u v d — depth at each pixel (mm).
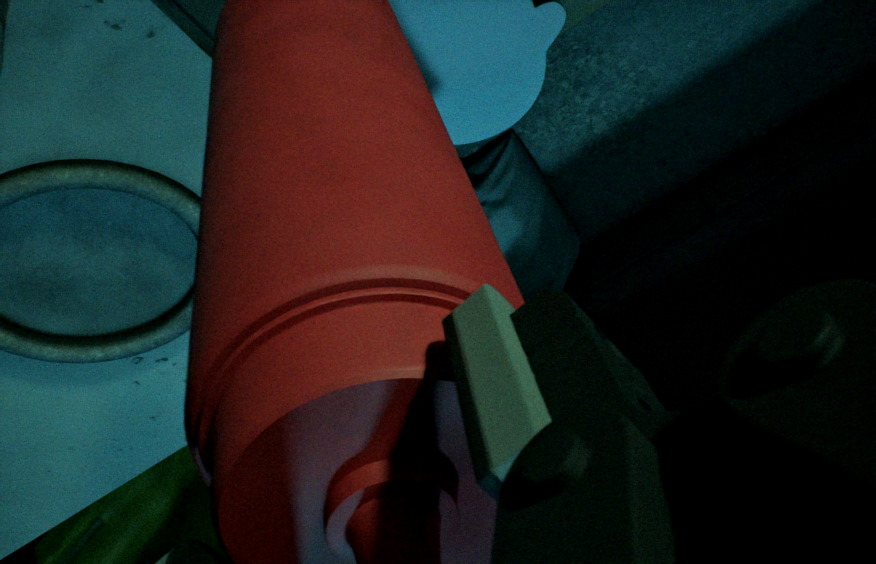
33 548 1581
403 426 110
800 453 52
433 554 108
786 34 1610
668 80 1613
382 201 131
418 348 109
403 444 112
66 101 317
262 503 113
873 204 1618
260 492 112
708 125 1726
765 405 56
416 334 112
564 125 1624
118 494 1642
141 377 435
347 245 121
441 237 127
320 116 156
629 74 1578
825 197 1672
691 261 1748
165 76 321
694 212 1787
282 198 135
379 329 112
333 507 112
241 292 122
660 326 1715
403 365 107
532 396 82
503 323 97
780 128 1781
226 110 180
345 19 201
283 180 140
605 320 1782
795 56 1656
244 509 113
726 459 62
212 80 212
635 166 1753
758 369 59
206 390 121
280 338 115
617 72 1567
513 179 1575
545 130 1620
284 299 116
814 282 1604
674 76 1610
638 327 1738
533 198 1623
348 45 187
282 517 115
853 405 51
